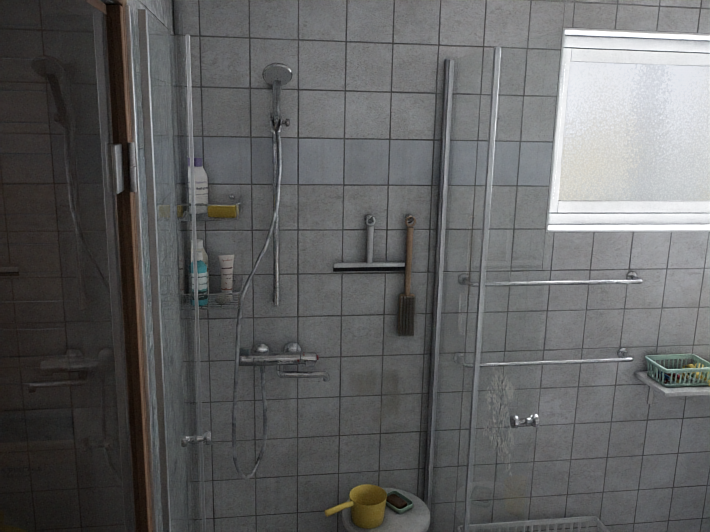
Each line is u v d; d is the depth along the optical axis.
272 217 2.129
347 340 2.367
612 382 2.566
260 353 2.248
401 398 2.449
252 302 2.286
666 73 2.469
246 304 2.284
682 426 2.659
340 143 2.209
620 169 2.527
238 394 2.352
